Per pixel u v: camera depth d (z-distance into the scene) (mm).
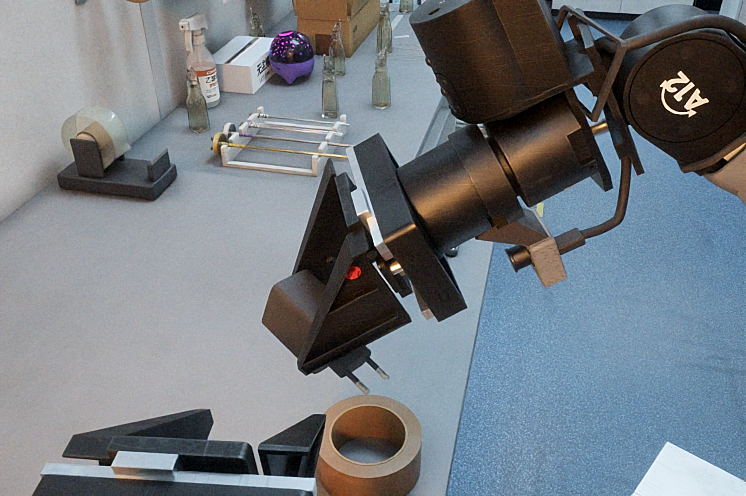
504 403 1975
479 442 1862
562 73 347
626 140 361
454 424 801
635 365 2097
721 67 342
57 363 888
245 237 1123
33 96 1209
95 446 264
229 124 1469
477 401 1982
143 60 1525
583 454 1827
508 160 377
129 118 1501
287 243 1108
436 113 1678
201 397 838
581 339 2193
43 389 850
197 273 1044
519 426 1906
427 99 1715
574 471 1783
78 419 811
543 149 374
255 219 1168
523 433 1886
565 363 2106
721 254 2569
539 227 429
